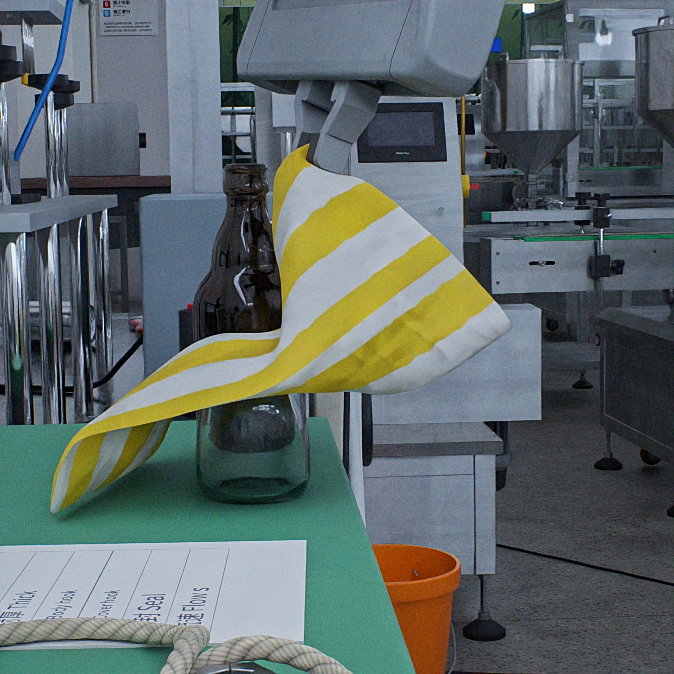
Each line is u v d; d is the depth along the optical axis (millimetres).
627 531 3888
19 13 2075
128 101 10658
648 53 4300
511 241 3986
